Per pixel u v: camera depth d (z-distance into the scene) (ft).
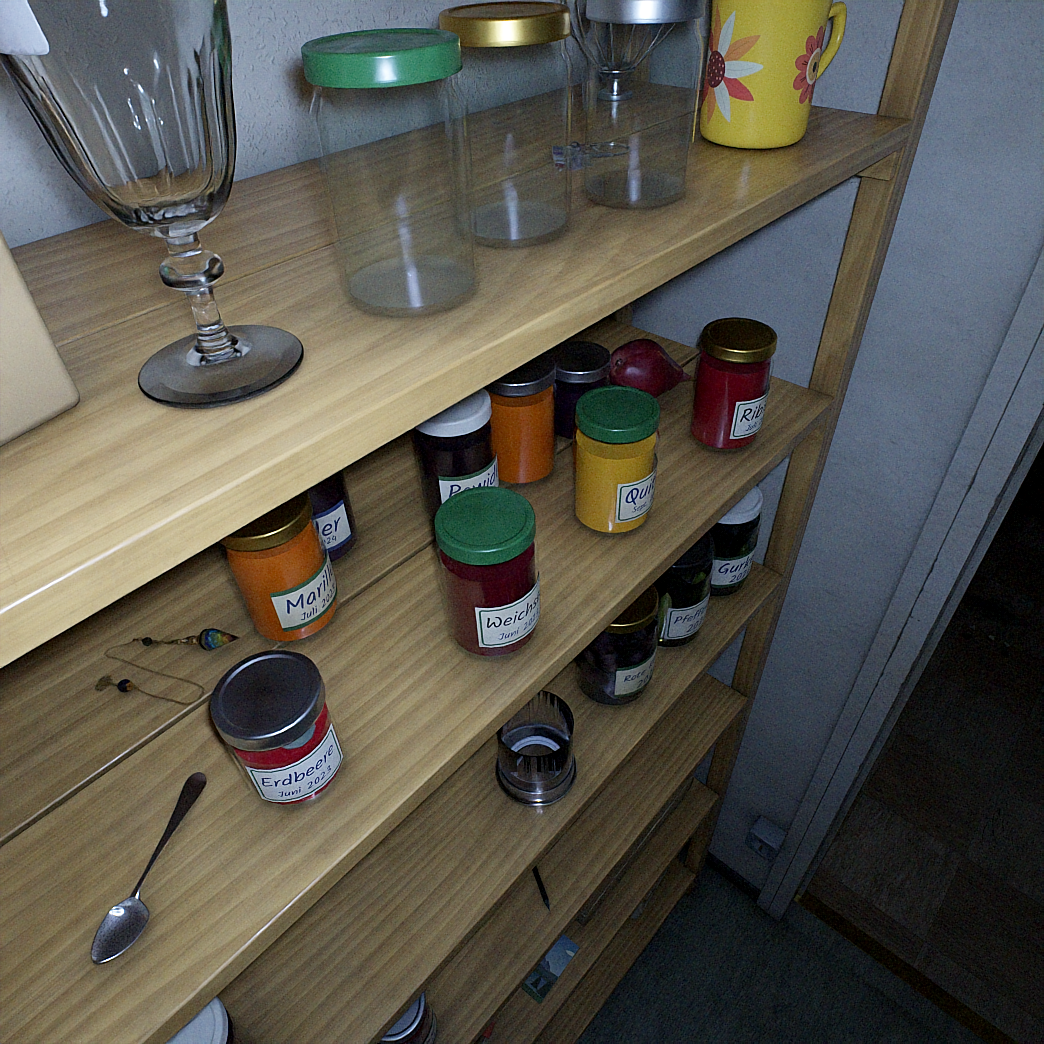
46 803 1.573
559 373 2.344
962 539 2.915
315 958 2.165
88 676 1.829
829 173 1.792
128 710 1.749
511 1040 3.617
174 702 1.763
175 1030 1.293
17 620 0.763
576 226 1.503
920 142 2.354
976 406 2.621
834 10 1.844
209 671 1.830
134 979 1.310
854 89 2.404
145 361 1.133
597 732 2.711
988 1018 4.890
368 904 2.277
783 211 1.692
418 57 0.979
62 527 0.840
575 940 3.954
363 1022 2.037
